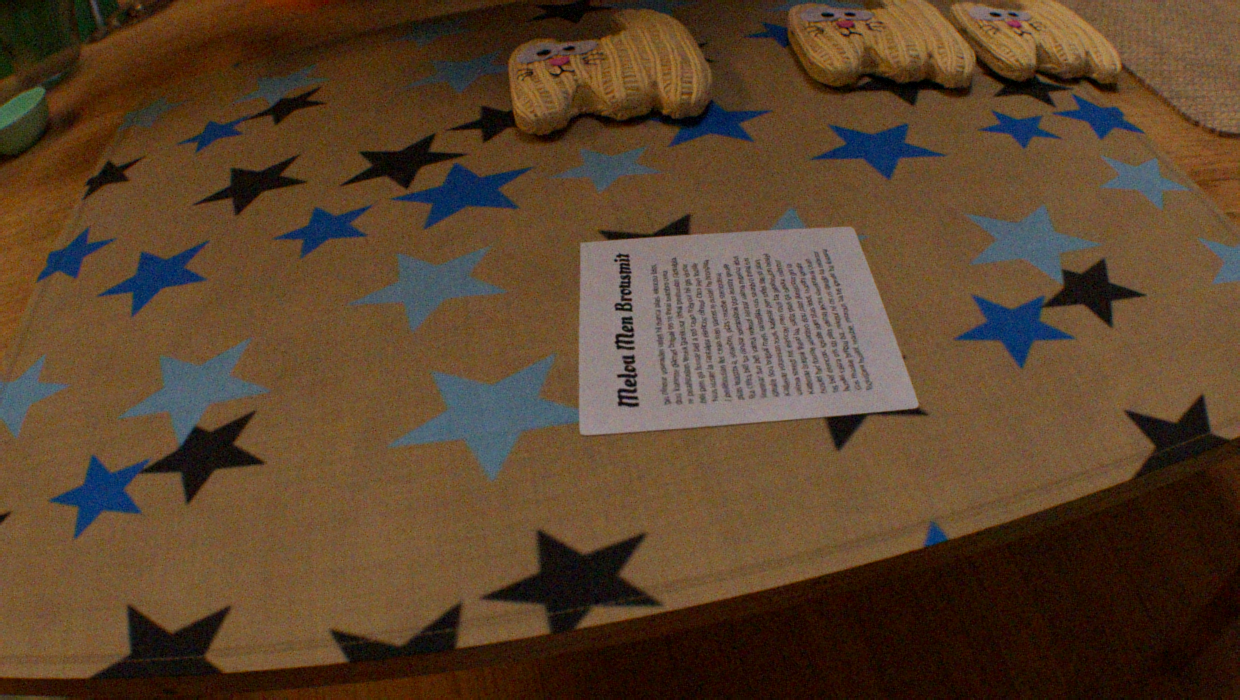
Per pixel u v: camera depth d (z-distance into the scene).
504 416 0.268
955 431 0.254
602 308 0.300
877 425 0.258
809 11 0.430
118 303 0.321
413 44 0.480
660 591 0.221
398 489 0.248
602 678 0.905
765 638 0.932
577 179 0.360
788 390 0.269
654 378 0.276
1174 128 0.394
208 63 0.506
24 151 0.456
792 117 0.391
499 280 0.315
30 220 0.385
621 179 0.358
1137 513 1.002
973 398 0.263
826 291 0.302
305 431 0.266
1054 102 0.406
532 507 0.242
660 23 0.420
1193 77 0.437
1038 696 0.839
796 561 0.226
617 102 0.378
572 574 0.226
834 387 0.269
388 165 0.379
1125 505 1.014
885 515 0.234
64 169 0.423
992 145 0.373
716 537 0.233
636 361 0.281
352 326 0.301
